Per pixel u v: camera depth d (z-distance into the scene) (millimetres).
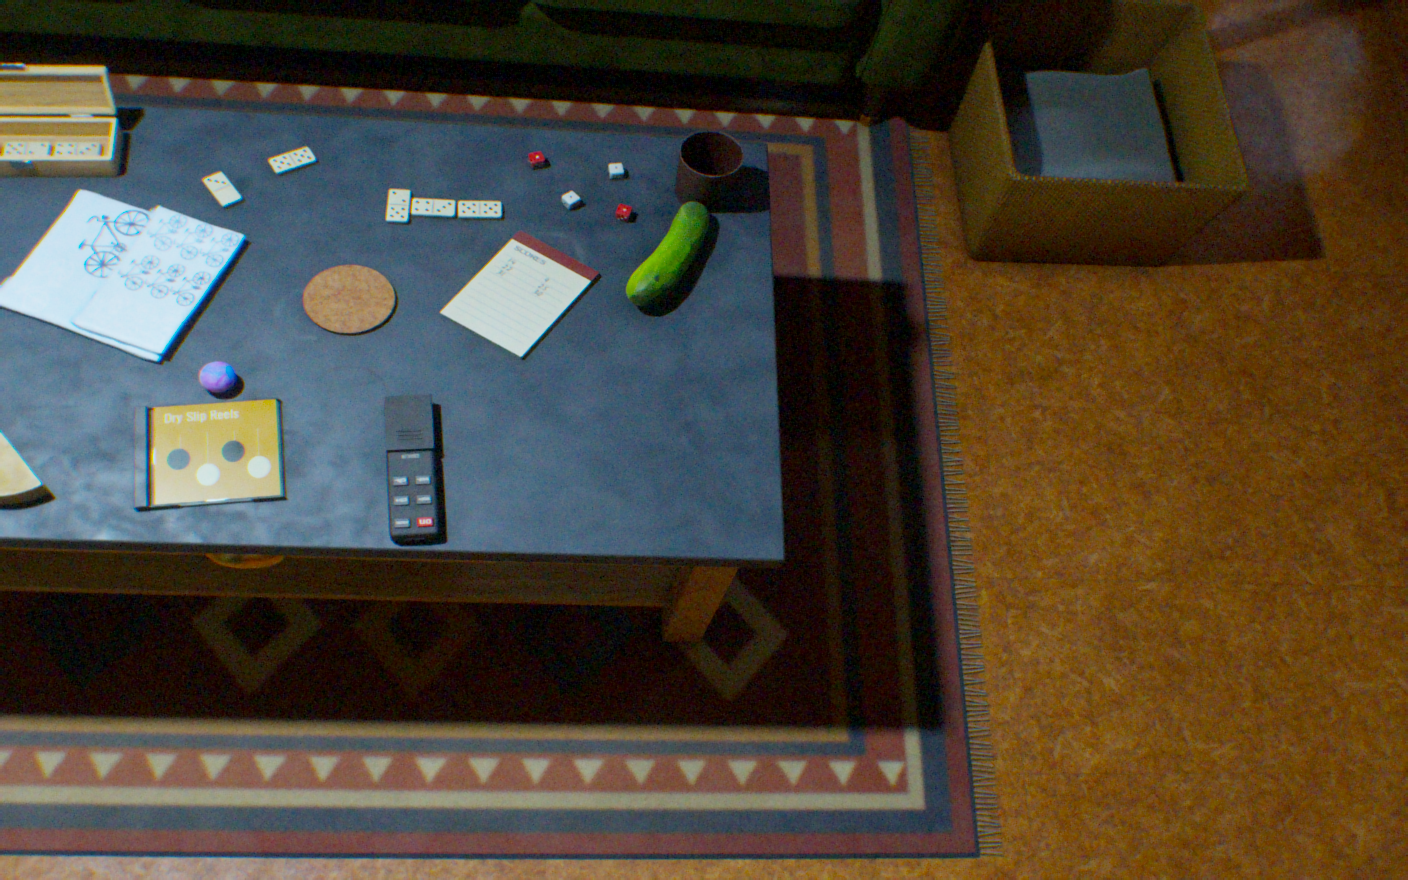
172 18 2015
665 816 1821
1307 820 1942
